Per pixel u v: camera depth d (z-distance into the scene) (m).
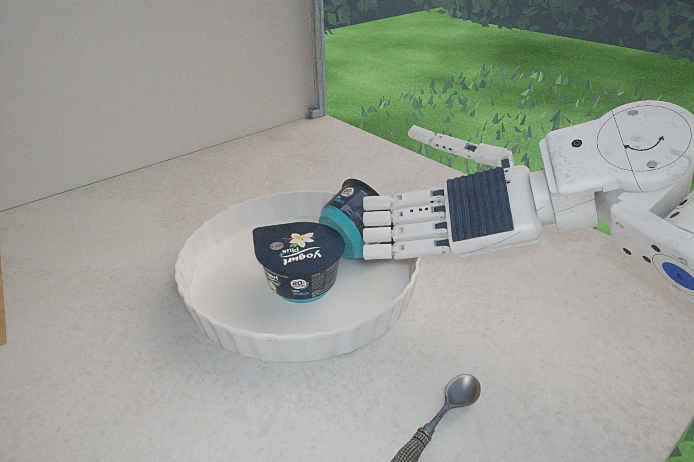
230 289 0.605
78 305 0.594
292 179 0.858
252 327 0.550
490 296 0.600
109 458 0.430
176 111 0.899
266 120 1.036
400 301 0.535
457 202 0.484
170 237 0.713
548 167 0.422
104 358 0.525
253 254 0.664
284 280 0.549
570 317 0.569
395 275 0.624
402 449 0.414
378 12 6.002
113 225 0.741
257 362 0.518
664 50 4.577
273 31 0.960
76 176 0.831
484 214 0.466
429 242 0.485
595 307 0.582
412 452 0.410
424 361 0.517
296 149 0.961
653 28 4.488
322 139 1.000
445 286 0.617
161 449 0.437
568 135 0.420
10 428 0.456
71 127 0.794
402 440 0.442
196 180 0.858
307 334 0.488
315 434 0.447
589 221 0.432
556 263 0.653
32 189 0.795
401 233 0.500
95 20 0.753
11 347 0.539
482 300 0.594
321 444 0.439
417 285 0.619
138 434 0.449
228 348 0.527
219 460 0.428
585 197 0.410
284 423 0.457
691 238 0.354
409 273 0.622
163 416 0.465
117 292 0.613
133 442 0.443
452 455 0.429
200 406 0.474
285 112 1.060
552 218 0.448
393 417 0.461
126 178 0.867
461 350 0.529
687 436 1.332
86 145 0.821
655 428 0.449
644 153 0.383
